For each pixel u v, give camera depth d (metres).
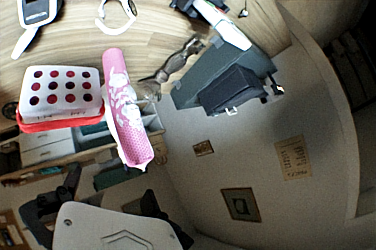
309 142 0.545
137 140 0.215
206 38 0.338
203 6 0.159
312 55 0.400
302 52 0.448
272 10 0.237
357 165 0.272
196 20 0.257
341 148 0.376
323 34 1.516
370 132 0.845
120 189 1.543
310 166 0.548
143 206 0.149
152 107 1.806
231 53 0.337
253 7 0.229
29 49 0.094
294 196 0.642
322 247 0.358
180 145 1.559
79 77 0.230
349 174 0.315
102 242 0.050
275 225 0.765
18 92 0.140
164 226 0.096
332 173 0.424
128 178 1.528
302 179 0.595
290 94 0.586
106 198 1.392
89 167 1.409
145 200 0.152
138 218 0.089
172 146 1.707
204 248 1.366
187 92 0.527
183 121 1.407
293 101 0.582
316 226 0.466
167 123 1.667
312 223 0.500
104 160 1.258
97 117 0.245
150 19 0.213
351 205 0.259
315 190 0.516
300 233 0.568
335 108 0.384
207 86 0.450
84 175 1.334
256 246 0.933
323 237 0.386
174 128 1.571
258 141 0.822
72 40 0.159
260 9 0.236
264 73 0.519
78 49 0.190
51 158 0.855
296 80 0.534
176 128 1.539
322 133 0.472
